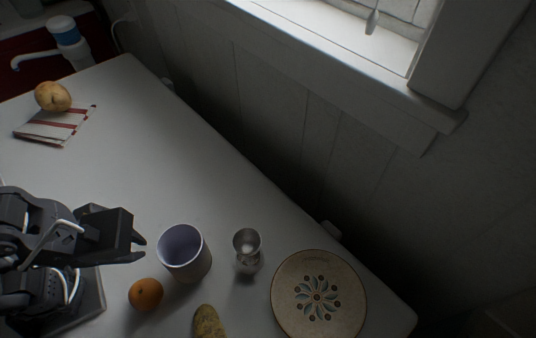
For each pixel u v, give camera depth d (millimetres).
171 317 444
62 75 1205
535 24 230
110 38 1410
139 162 634
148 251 510
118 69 851
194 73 831
